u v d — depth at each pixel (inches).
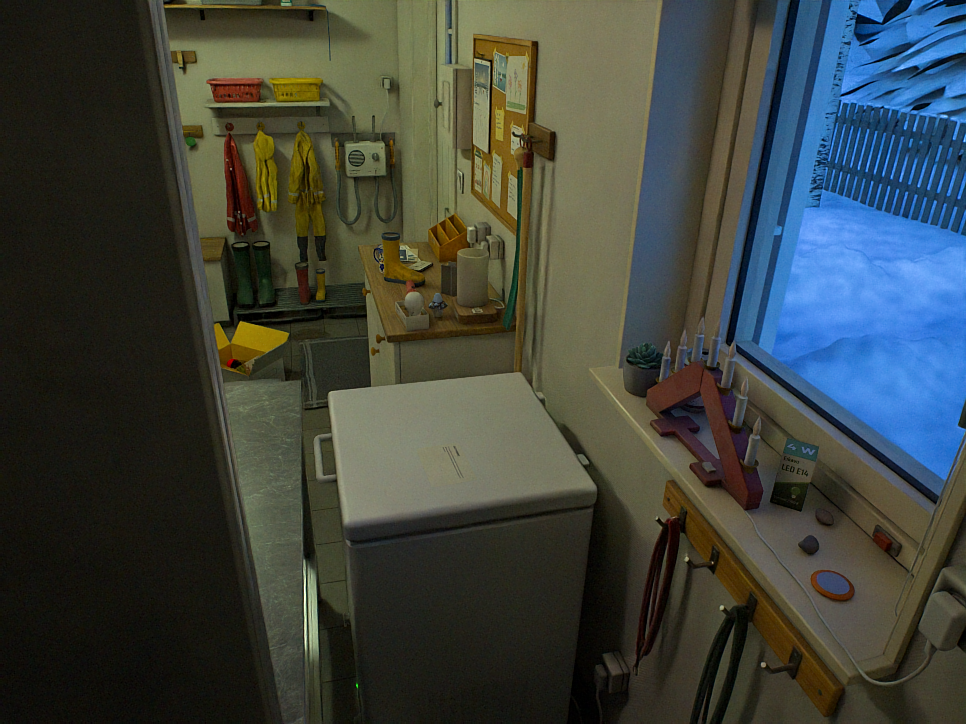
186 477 20.23
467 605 59.63
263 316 170.61
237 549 21.90
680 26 47.14
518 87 76.98
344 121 164.68
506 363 88.32
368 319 116.23
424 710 64.39
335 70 159.20
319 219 169.74
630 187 54.33
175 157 17.05
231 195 159.48
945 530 28.48
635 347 58.14
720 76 49.47
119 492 20.25
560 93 66.49
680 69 48.49
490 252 90.38
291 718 39.66
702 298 55.21
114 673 23.55
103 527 20.80
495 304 91.39
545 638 64.16
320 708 65.48
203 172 161.64
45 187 16.20
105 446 19.51
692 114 50.22
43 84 15.20
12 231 16.57
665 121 49.94
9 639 21.56
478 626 61.15
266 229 171.21
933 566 29.22
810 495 43.52
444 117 103.88
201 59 151.21
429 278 99.70
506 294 91.48
